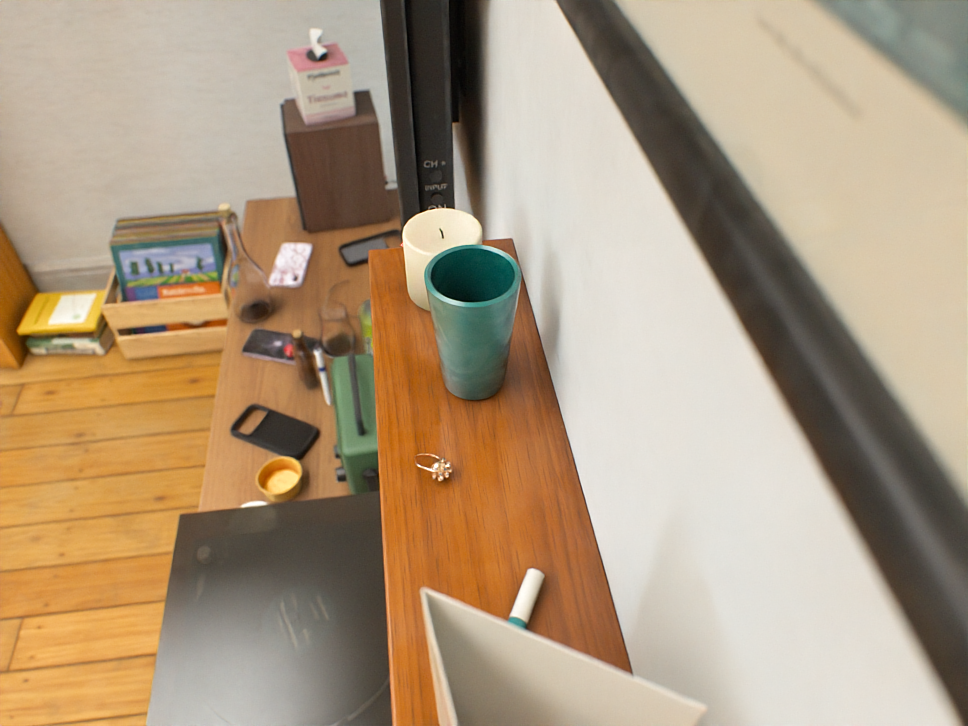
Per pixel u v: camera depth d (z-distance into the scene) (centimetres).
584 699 26.0
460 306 42.3
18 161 204.9
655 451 30.2
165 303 208.2
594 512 42.3
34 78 189.1
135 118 201.1
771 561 20.7
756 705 22.6
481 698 30.7
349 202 170.6
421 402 49.6
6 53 183.5
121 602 167.6
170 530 181.0
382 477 45.3
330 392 134.8
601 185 34.1
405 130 67.5
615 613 39.2
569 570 40.9
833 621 17.7
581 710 26.9
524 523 43.0
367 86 204.4
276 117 207.1
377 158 164.2
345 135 158.3
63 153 205.3
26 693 152.9
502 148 63.3
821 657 18.4
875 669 16.1
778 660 20.8
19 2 175.5
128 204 220.0
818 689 18.7
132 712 150.5
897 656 15.3
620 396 34.5
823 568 17.9
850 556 16.7
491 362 46.7
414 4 62.3
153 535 180.0
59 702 151.7
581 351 41.6
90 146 205.0
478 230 53.8
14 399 211.0
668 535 29.5
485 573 40.8
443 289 47.0
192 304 209.9
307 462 127.6
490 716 31.9
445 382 49.7
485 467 45.8
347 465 114.8
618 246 32.4
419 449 46.8
